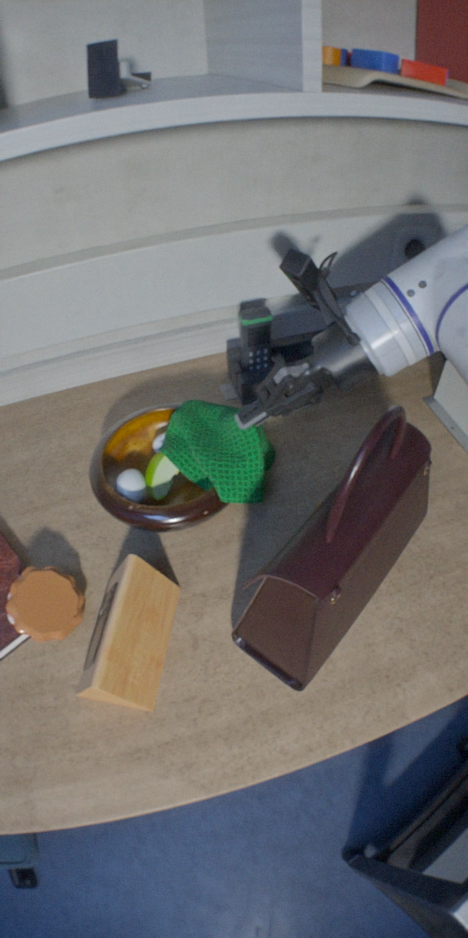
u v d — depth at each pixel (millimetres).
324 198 710
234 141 606
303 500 631
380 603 526
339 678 472
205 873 847
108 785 406
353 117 614
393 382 787
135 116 309
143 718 453
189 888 819
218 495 549
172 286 705
